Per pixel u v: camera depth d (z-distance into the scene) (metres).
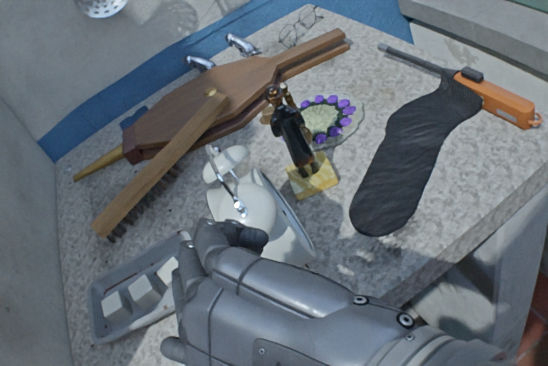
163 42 0.797
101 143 0.778
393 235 0.413
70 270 0.556
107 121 0.828
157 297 0.454
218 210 0.338
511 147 0.429
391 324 0.157
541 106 0.750
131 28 0.754
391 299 0.391
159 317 0.434
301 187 0.484
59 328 0.468
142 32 0.768
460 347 0.142
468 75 0.470
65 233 0.622
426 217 0.413
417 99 0.534
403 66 0.599
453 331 0.881
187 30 0.806
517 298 0.634
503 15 0.747
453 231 0.391
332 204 0.470
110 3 0.659
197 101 0.669
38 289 0.476
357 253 0.416
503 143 0.437
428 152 0.463
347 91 0.603
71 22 0.694
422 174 0.448
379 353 0.150
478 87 0.465
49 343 0.425
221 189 0.389
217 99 0.615
